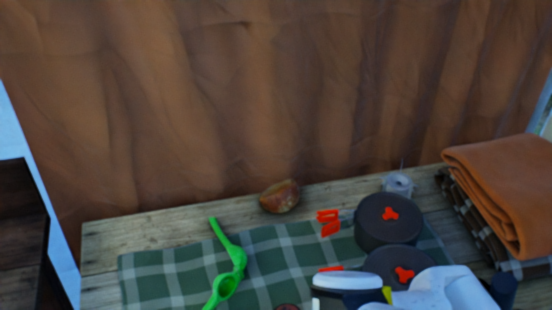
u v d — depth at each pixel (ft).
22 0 3.027
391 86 4.190
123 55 3.460
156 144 4.047
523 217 3.492
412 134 4.566
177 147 4.063
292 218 4.183
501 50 4.221
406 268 3.400
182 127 3.906
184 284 3.711
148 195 4.293
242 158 4.353
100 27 3.277
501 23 4.041
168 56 3.455
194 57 3.517
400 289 3.291
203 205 4.276
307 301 3.620
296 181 4.577
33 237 3.723
